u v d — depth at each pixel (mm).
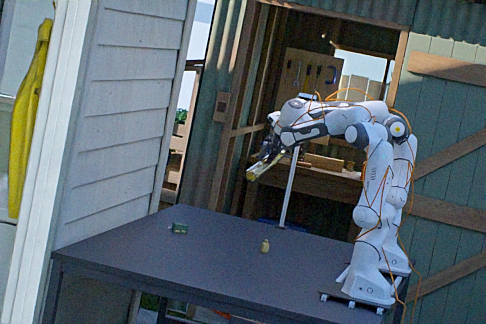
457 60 7190
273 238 6237
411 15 7375
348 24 9823
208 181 7694
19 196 5160
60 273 4915
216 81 7638
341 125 5225
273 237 6266
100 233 5470
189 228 6041
